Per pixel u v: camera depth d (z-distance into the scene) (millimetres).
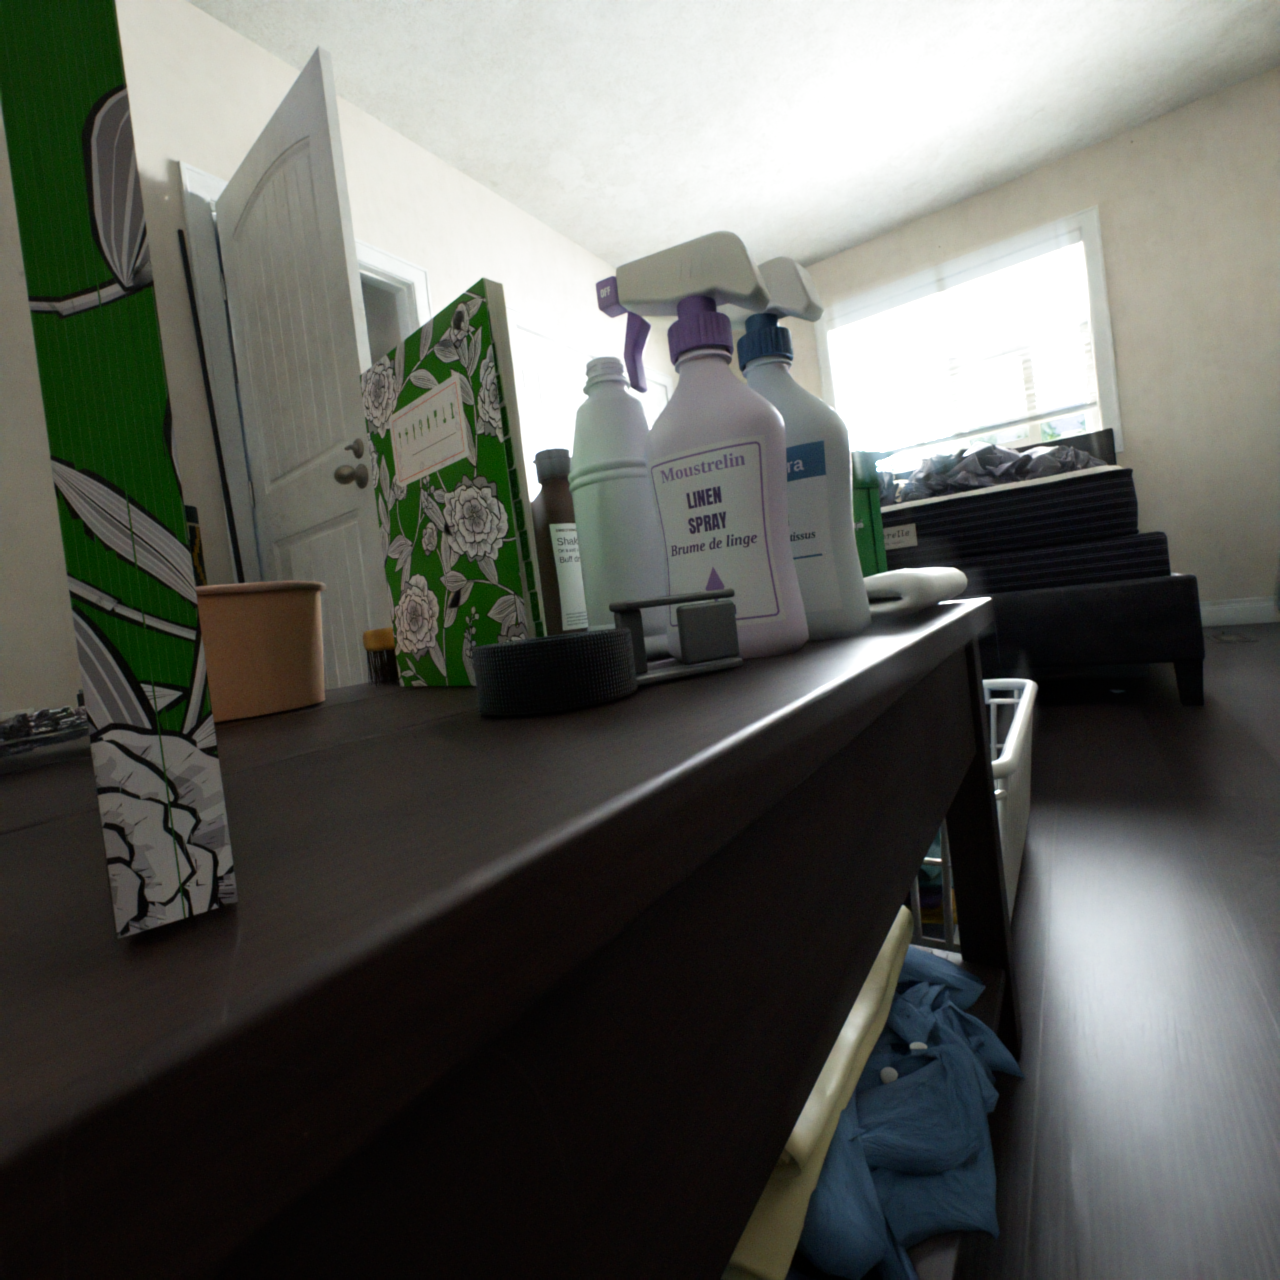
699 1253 161
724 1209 172
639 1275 141
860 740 310
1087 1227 461
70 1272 51
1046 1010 687
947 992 576
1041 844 1086
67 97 79
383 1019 74
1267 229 3222
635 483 400
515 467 332
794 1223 354
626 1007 146
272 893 91
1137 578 1944
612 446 400
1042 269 3820
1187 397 3449
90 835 137
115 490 79
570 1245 125
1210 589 3463
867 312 4347
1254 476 3326
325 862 101
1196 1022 643
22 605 1716
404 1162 98
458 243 3120
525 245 3525
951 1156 408
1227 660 2466
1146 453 3567
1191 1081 574
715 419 333
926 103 3106
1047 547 2072
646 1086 149
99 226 80
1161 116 3411
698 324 342
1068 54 2912
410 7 2313
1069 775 1407
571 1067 130
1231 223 3294
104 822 77
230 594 338
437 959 81
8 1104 52
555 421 3612
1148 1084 577
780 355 414
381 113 2763
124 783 78
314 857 104
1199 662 1841
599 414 406
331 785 156
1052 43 2838
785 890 223
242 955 73
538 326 3533
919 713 422
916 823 388
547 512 466
